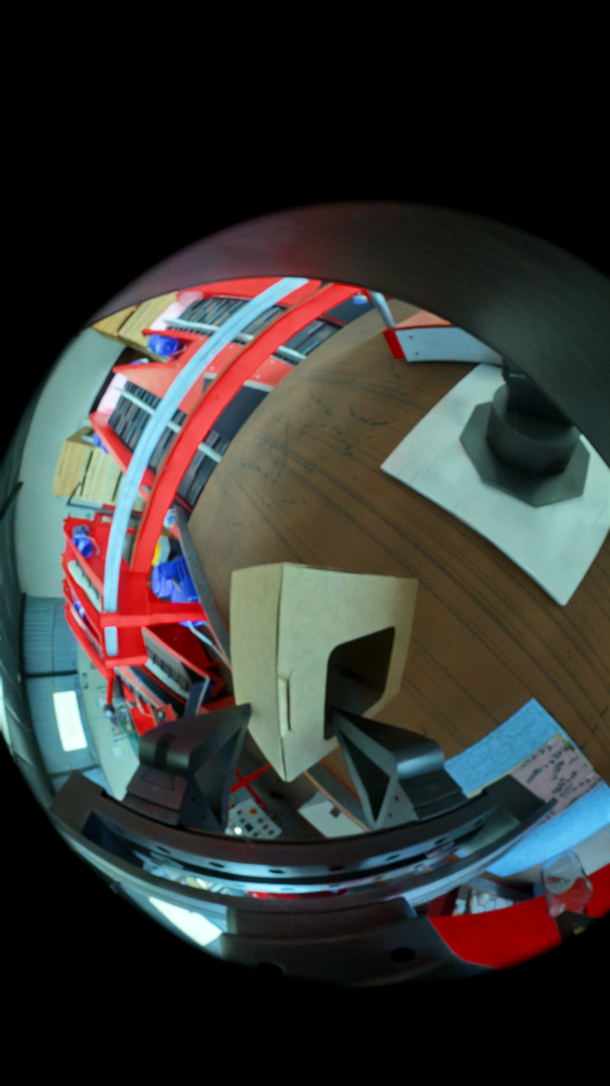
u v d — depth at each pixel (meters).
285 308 0.586
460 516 0.281
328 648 0.108
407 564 0.326
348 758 0.093
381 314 0.197
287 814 1.638
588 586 0.222
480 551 0.286
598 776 0.167
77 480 1.641
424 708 0.309
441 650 0.304
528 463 0.211
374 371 0.358
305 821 1.536
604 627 0.209
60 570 3.024
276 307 0.573
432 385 0.309
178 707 1.578
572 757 0.200
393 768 0.059
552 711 0.233
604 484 0.190
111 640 0.187
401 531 0.330
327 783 0.337
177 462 0.209
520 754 0.241
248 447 0.508
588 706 0.208
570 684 0.226
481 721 0.275
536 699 0.246
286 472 0.431
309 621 0.093
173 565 0.602
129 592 0.218
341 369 0.396
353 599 0.120
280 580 0.078
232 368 0.160
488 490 0.264
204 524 0.576
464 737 0.282
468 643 0.290
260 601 0.090
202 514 0.590
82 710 2.506
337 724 0.112
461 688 0.290
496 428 0.206
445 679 0.299
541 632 0.250
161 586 0.521
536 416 0.164
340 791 0.335
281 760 0.089
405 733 0.080
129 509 0.138
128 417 0.697
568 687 0.227
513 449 0.205
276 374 0.699
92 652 1.389
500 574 0.275
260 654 0.092
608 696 0.194
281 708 0.084
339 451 0.379
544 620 0.249
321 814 0.385
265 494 0.453
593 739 0.194
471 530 0.291
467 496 0.276
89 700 3.038
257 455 0.483
